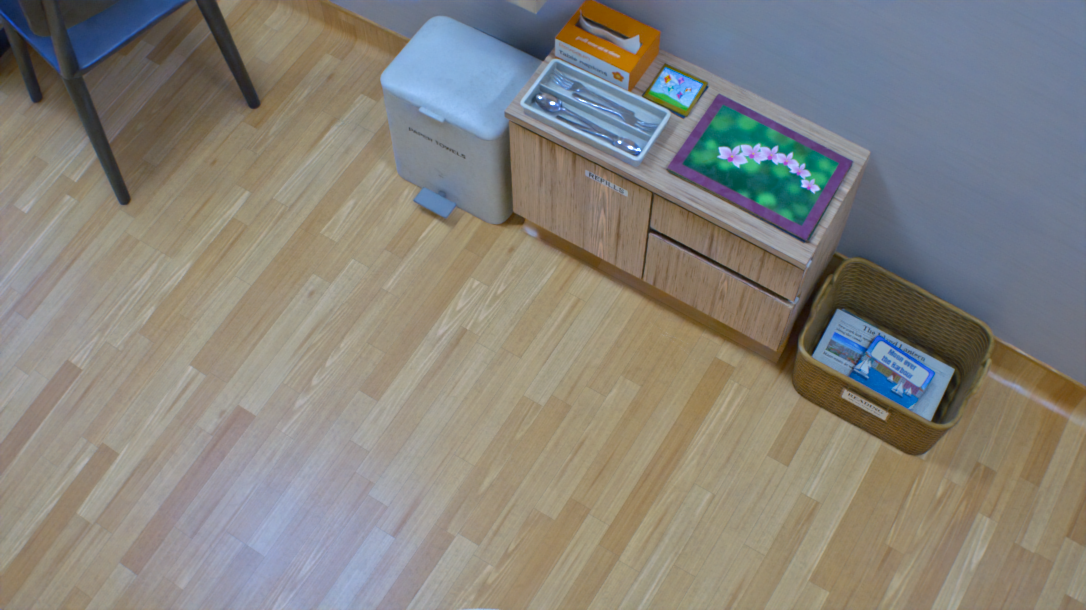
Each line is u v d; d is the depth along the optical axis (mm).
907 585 2542
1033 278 2447
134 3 2700
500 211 2896
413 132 2793
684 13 2431
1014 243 2400
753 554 2581
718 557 2579
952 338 2691
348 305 2855
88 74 3174
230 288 2878
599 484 2656
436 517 2627
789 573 2560
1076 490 2626
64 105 3129
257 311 2850
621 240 2663
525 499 2643
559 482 2659
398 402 2746
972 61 2093
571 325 2826
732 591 2546
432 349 2803
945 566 2558
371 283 2879
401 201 2978
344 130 3073
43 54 2638
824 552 2579
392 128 2835
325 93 3126
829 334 2778
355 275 2889
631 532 2607
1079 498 2617
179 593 2553
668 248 2583
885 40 2178
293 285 2880
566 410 2733
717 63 2496
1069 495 2621
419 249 2918
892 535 2592
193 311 2852
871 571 2558
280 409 2741
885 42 2182
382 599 2547
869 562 2567
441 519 2625
